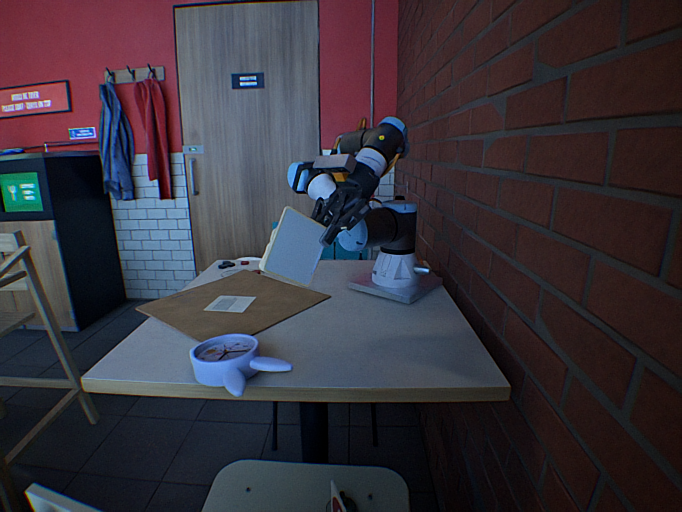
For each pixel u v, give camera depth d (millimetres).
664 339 307
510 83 640
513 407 629
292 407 1640
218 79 2362
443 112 1147
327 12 2230
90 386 579
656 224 319
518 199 626
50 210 2042
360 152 724
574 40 439
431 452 1289
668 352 302
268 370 557
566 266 475
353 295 935
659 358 312
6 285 1223
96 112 2431
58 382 1390
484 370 608
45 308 1267
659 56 302
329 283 1020
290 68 2334
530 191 581
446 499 1056
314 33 2269
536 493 531
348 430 1501
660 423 307
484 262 791
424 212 1470
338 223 667
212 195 2585
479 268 822
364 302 892
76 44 2298
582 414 430
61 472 1228
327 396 572
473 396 569
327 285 1005
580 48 428
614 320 378
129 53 2317
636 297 346
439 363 632
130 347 677
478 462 797
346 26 2252
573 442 442
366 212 665
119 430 1460
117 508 1109
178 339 711
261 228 2645
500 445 680
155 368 611
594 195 416
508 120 656
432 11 1267
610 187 389
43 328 2299
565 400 474
